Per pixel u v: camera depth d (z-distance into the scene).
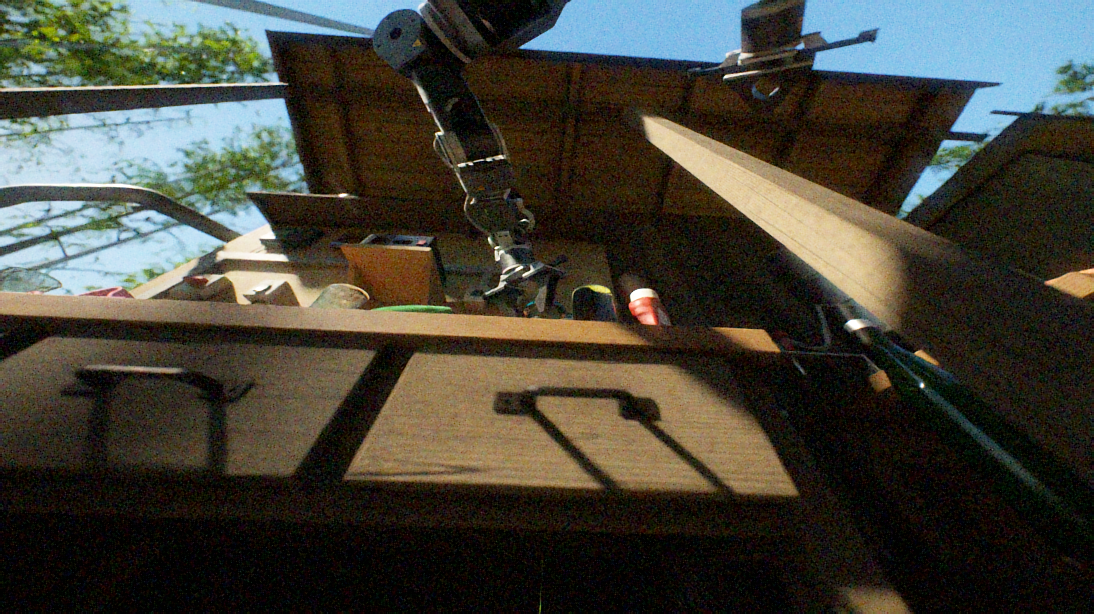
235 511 0.198
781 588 0.410
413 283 0.835
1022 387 0.170
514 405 0.253
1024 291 0.194
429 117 1.582
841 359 0.579
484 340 0.310
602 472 0.215
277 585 0.424
